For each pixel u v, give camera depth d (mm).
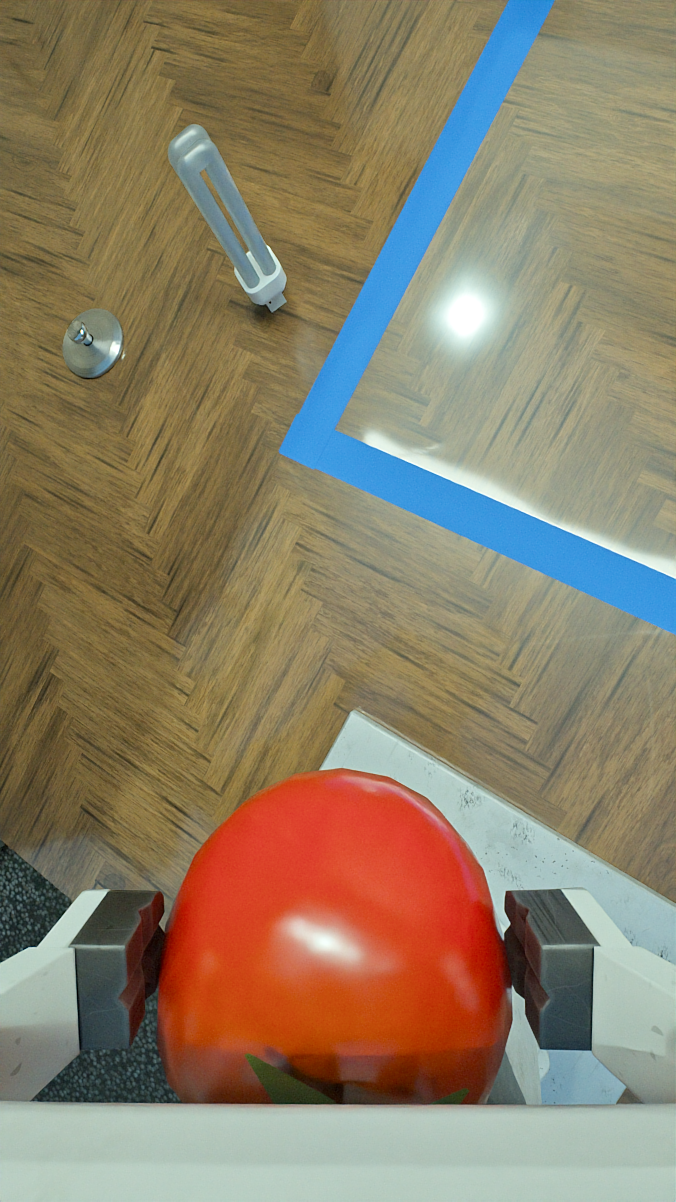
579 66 377
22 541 489
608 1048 75
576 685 357
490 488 379
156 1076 1414
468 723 374
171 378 455
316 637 408
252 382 434
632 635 349
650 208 359
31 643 480
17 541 490
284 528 419
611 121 369
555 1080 336
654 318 355
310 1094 66
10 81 523
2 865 1584
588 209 370
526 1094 267
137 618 451
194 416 447
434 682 382
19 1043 71
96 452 472
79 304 485
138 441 460
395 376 402
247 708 420
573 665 358
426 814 98
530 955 82
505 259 384
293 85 438
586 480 362
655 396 353
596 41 374
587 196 371
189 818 429
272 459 425
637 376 356
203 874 92
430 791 366
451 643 380
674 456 348
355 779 103
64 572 474
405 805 96
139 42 483
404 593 391
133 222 474
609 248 365
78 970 79
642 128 363
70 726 464
